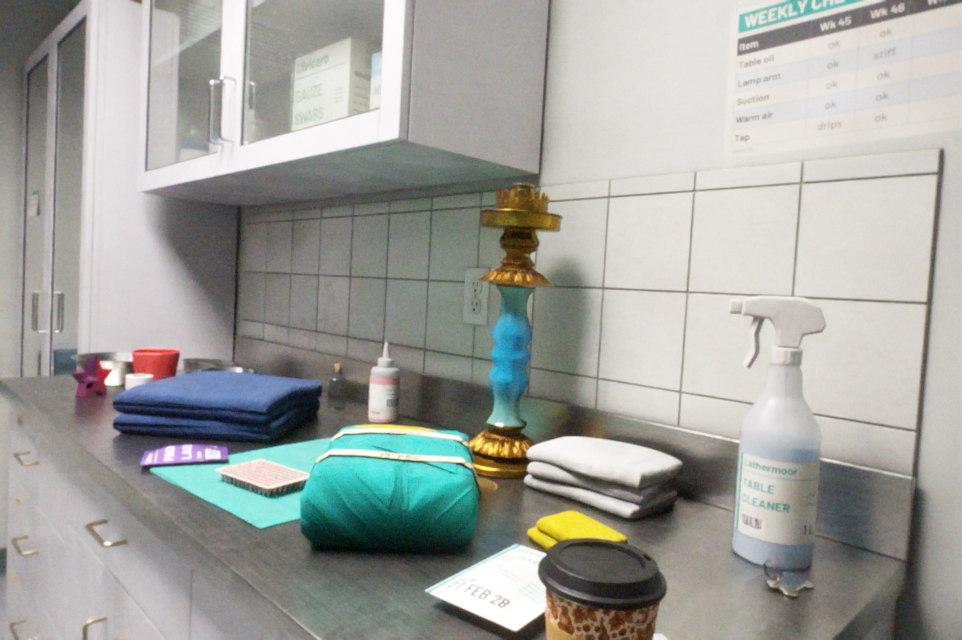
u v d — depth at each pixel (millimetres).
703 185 953
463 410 1294
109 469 943
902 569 742
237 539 716
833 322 826
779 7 883
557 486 921
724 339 928
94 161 1787
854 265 809
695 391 959
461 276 1324
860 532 788
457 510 696
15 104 2440
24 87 2409
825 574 707
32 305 2122
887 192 784
